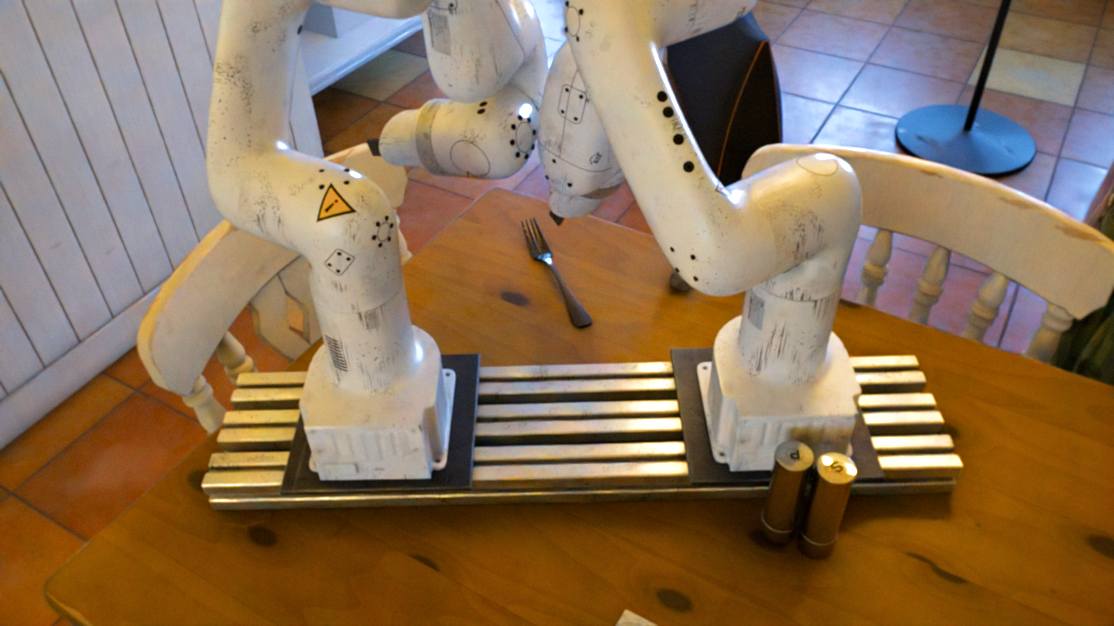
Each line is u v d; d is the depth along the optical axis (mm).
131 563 851
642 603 804
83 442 1975
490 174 898
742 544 846
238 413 932
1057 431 933
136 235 2109
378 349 801
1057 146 2728
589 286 1128
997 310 1131
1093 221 1821
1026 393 974
